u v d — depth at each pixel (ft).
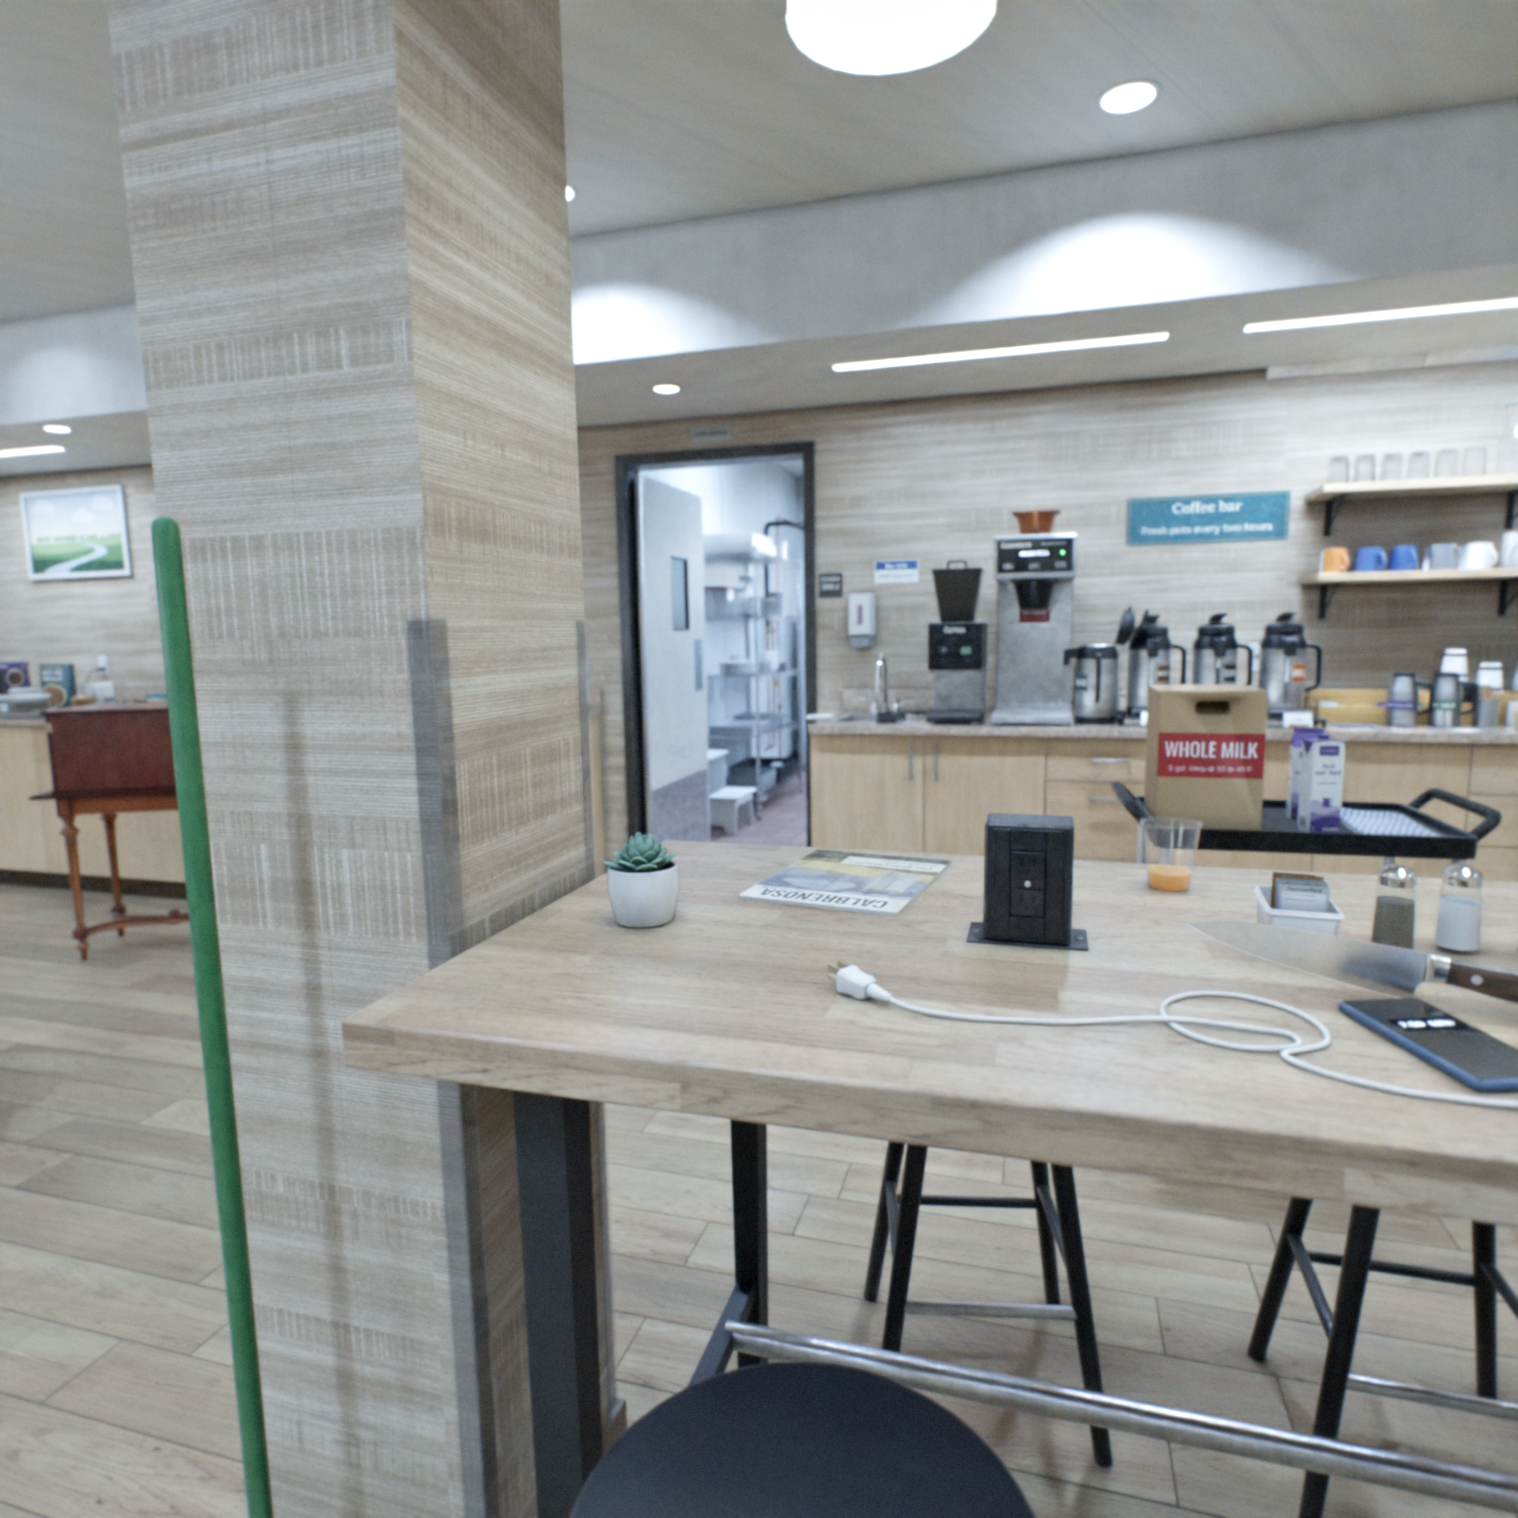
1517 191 8.916
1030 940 3.271
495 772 3.638
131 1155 7.861
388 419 3.176
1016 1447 4.919
